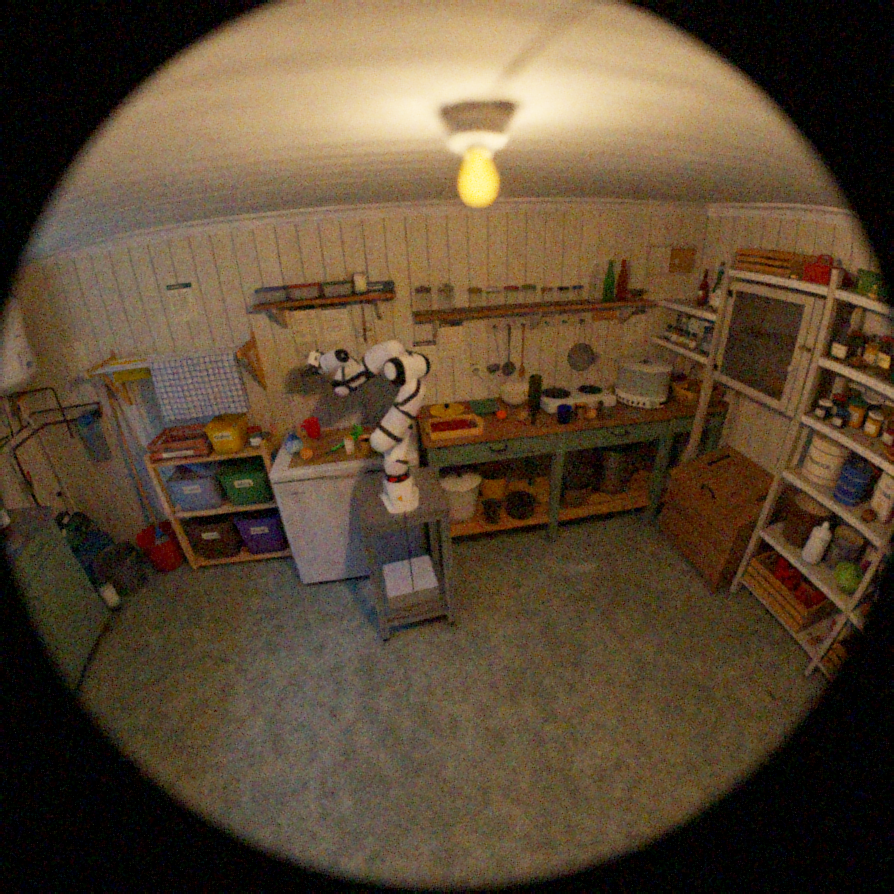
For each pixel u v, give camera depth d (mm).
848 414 1513
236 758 1544
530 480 3017
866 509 1432
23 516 1688
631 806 1324
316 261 2208
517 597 2333
